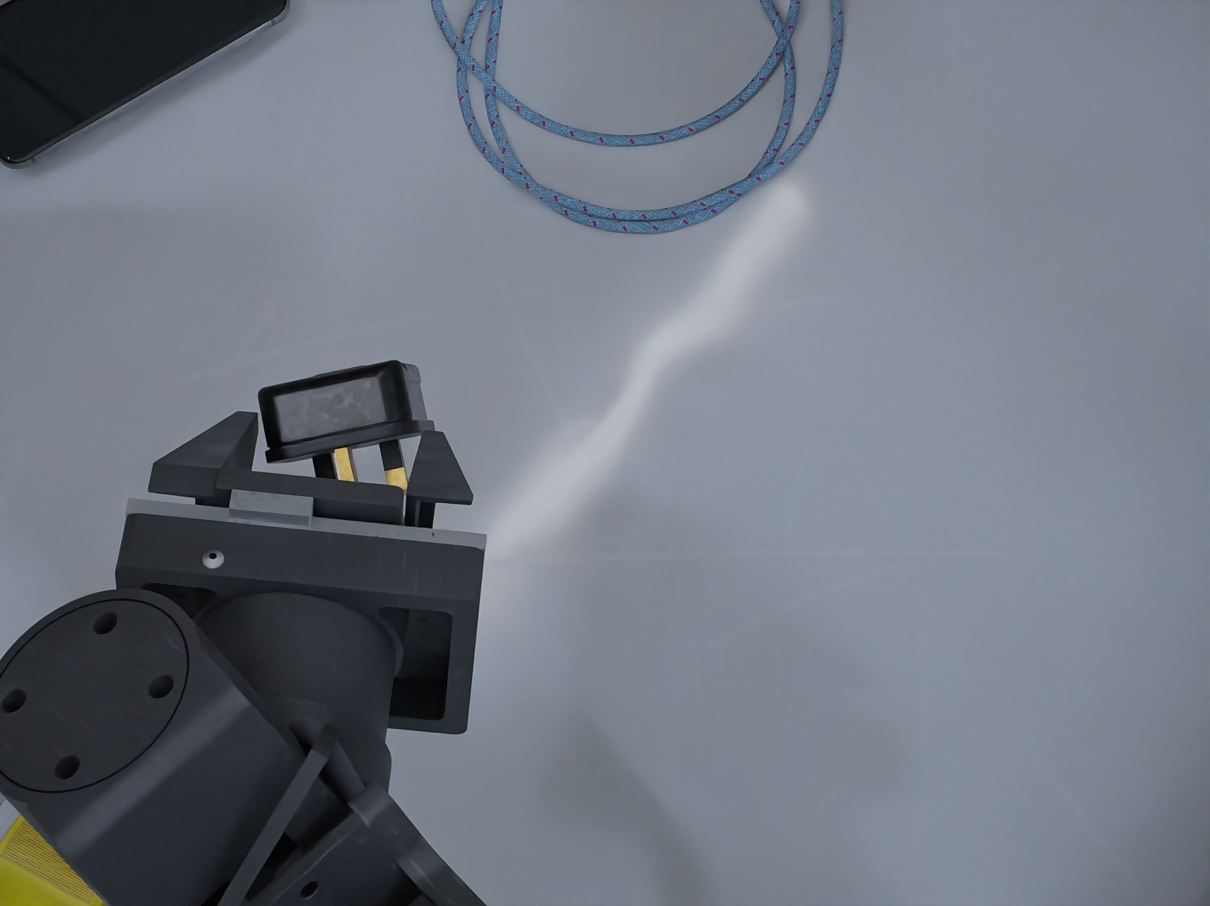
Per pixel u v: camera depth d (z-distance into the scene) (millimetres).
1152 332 1077
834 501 1056
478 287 1076
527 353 1069
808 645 1041
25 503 1049
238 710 608
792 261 1081
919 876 1019
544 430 1061
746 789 1026
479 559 725
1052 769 1030
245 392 1062
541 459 1058
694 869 1018
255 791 623
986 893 1018
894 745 1031
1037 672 1040
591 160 1091
